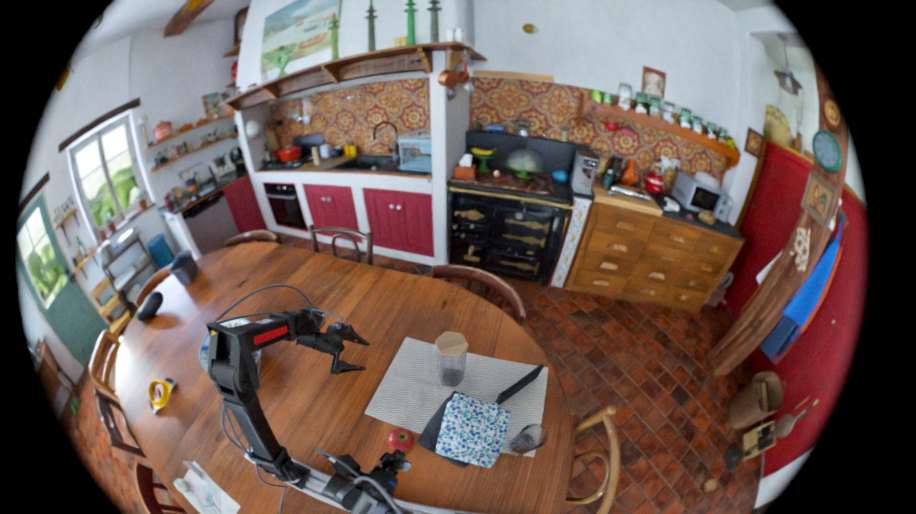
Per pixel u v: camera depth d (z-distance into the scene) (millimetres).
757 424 541
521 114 1884
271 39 1474
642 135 1585
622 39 1174
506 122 1969
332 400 647
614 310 1842
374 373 738
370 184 2075
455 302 998
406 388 698
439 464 502
